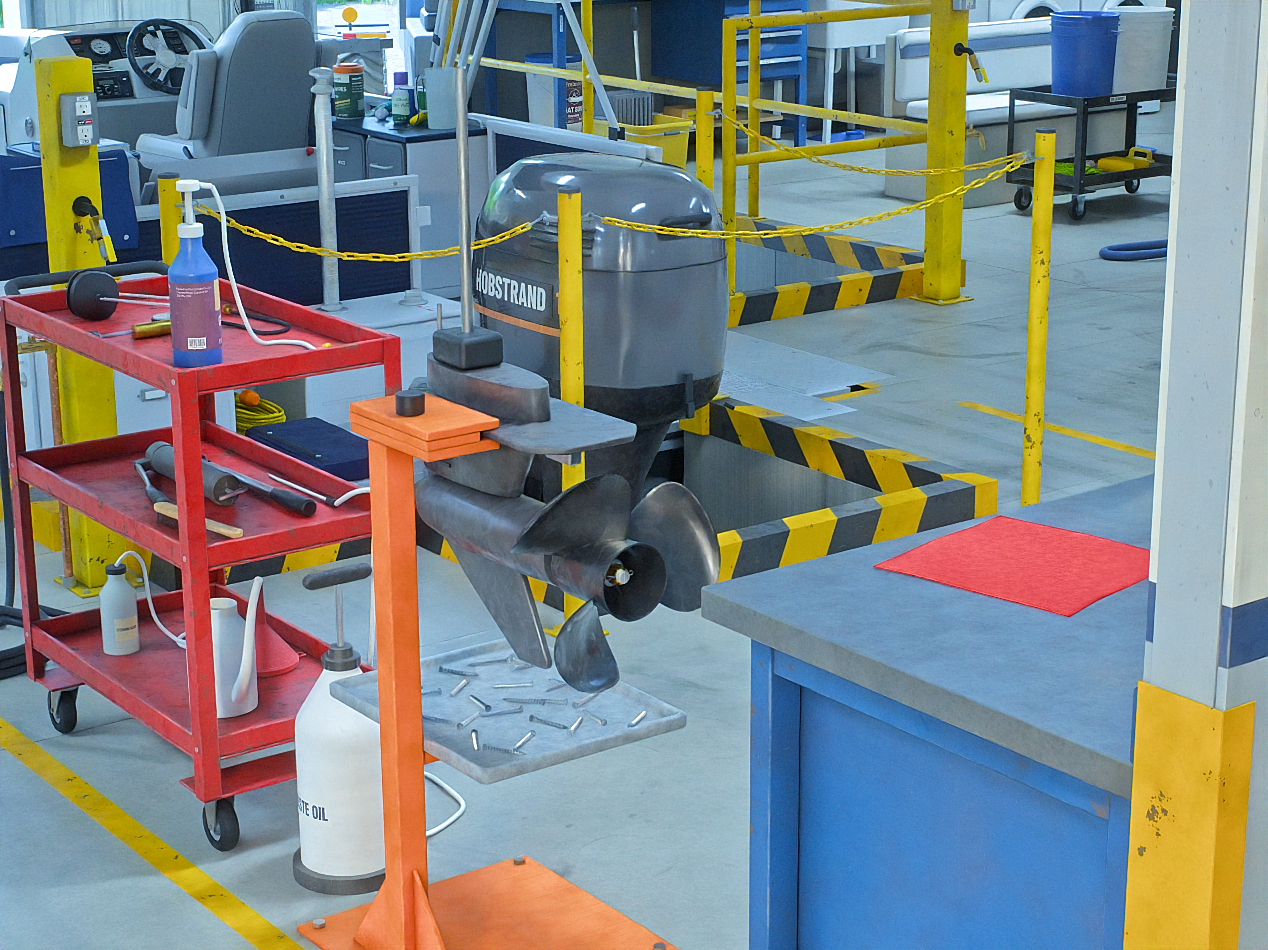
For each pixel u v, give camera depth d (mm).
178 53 10222
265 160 7221
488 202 6284
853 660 2652
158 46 9860
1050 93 10651
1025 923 2647
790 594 2833
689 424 7011
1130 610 2768
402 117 8914
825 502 6610
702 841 4289
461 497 3656
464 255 3590
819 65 13097
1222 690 2197
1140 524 3091
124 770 4622
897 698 2602
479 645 4051
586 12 10604
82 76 5356
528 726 3748
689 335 6033
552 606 5524
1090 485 6452
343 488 4427
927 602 2803
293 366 4078
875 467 6413
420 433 3402
